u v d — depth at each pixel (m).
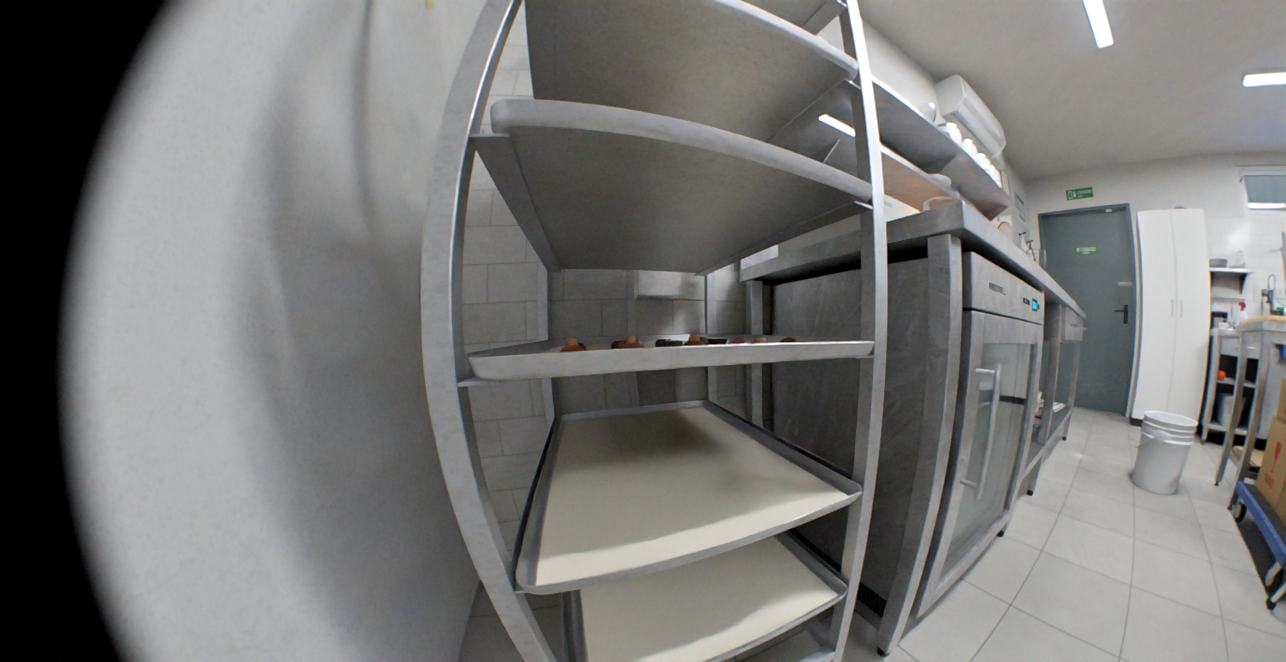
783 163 0.263
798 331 0.827
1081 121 1.334
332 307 0.239
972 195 1.623
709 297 0.856
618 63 0.268
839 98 0.349
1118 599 0.426
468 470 0.176
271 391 0.125
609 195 0.305
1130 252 1.721
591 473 0.440
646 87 0.322
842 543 0.715
